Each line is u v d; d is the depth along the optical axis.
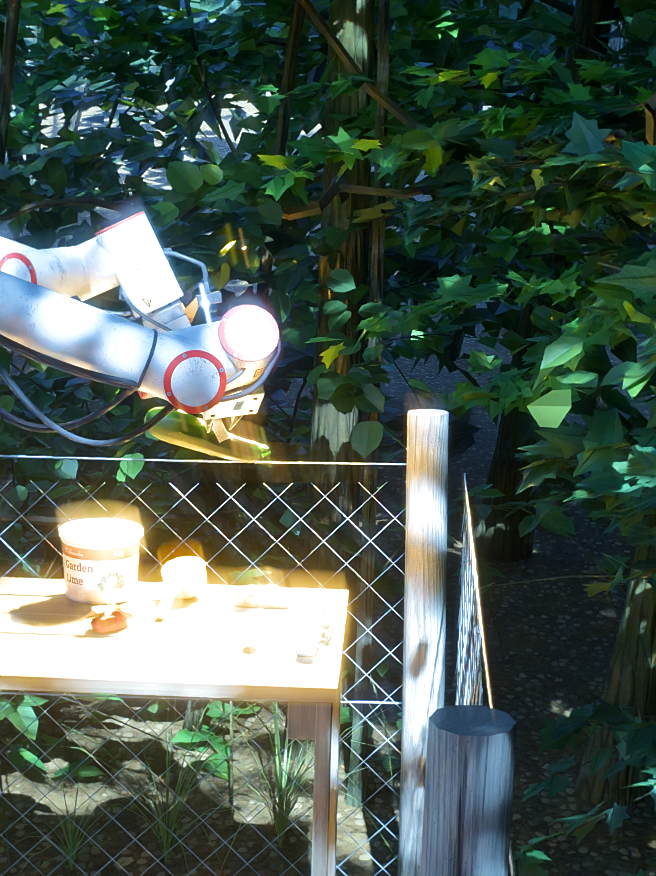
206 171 3.918
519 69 4.096
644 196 2.890
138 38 4.904
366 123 4.219
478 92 4.040
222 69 4.930
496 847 1.686
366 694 4.287
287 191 4.071
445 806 1.676
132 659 2.809
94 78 4.959
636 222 4.085
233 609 3.071
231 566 4.505
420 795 3.478
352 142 3.762
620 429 3.060
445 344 4.799
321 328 4.429
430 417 3.343
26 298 2.301
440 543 3.393
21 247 2.803
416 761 3.464
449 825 1.676
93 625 2.927
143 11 4.950
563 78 3.870
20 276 2.761
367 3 4.319
